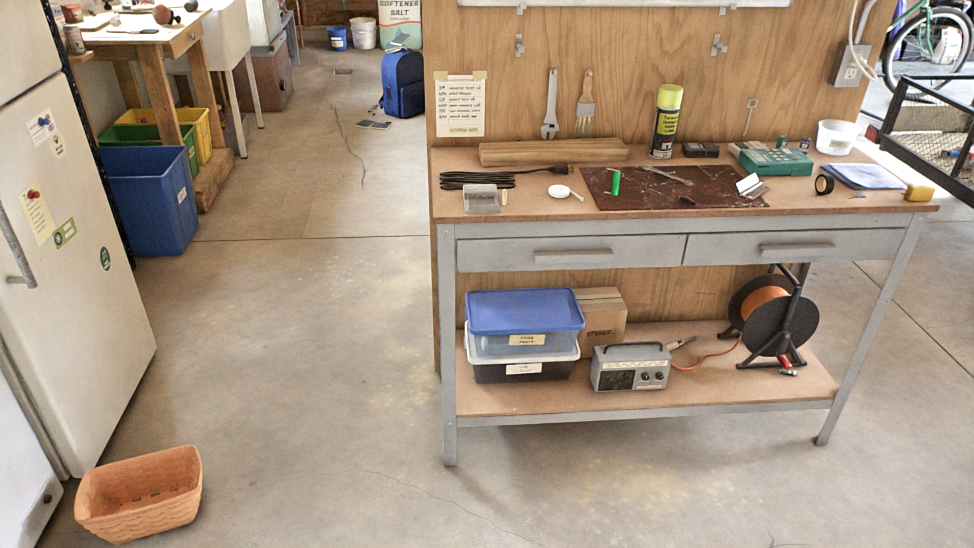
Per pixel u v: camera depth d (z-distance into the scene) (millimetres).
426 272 3003
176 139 3187
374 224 3374
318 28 6410
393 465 2064
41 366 1729
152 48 2947
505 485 2008
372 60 5943
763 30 1820
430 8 1713
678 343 2228
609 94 1884
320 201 3579
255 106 4377
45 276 1760
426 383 2382
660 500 1972
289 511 1915
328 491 1977
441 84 1825
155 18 3062
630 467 2076
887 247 1736
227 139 4022
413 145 4274
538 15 1746
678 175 1778
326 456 2090
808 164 1780
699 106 1928
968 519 1936
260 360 2471
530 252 1648
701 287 2303
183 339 2566
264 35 4448
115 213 2811
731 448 2150
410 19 6130
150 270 2973
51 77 1838
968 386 2424
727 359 2189
